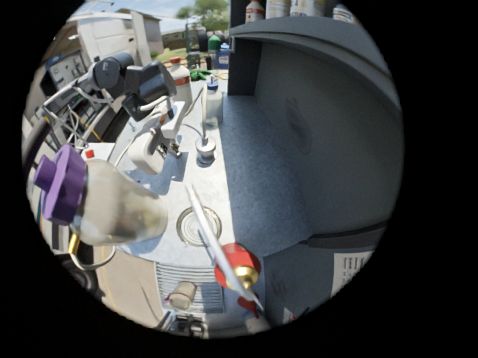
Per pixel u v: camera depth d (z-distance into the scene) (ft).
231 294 0.791
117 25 2.563
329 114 0.475
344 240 0.180
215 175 0.932
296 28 0.178
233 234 0.637
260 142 1.137
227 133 1.221
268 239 0.582
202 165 0.992
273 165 0.966
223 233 0.646
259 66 1.323
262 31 0.377
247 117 1.391
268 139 1.161
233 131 1.238
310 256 0.406
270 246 0.544
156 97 0.522
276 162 0.983
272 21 0.265
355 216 0.200
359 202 0.206
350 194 0.290
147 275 1.626
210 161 0.986
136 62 6.220
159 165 0.682
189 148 1.109
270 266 0.942
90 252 1.339
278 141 1.142
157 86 0.475
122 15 2.429
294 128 0.897
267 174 0.915
